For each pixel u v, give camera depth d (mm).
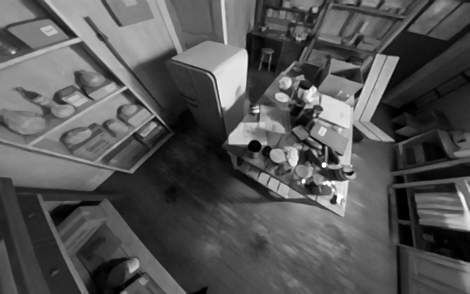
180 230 1132
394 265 968
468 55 1316
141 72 1207
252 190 1355
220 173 1459
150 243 1065
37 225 546
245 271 974
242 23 2180
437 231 943
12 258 390
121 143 1250
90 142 937
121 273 721
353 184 1387
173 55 1410
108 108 1106
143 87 1299
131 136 1344
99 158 1034
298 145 794
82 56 809
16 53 527
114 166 1226
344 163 724
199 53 895
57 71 741
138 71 1179
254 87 2432
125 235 946
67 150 883
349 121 879
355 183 1393
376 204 1259
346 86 956
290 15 2081
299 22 2038
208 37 1126
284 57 2288
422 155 1336
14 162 739
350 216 1201
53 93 770
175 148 1639
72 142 868
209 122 1358
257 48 2687
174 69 871
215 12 906
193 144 1678
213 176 1438
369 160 1563
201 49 939
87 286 762
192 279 938
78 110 802
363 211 1224
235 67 910
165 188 1348
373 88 1448
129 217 1175
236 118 1522
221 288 912
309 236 1113
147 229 1126
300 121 837
